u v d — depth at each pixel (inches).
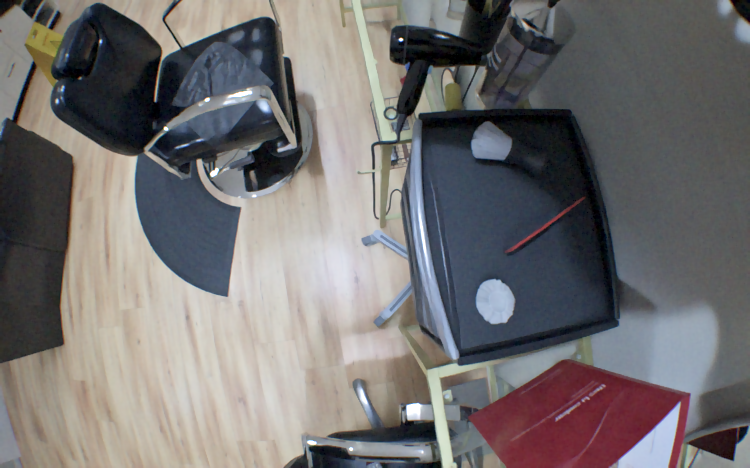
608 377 14.85
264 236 53.84
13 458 38.05
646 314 15.62
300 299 52.17
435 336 23.37
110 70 26.48
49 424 45.55
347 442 25.39
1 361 29.26
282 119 32.53
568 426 13.02
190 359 50.15
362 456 24.72
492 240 17.73
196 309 51.65
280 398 49.39
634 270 16.55
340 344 51.03
